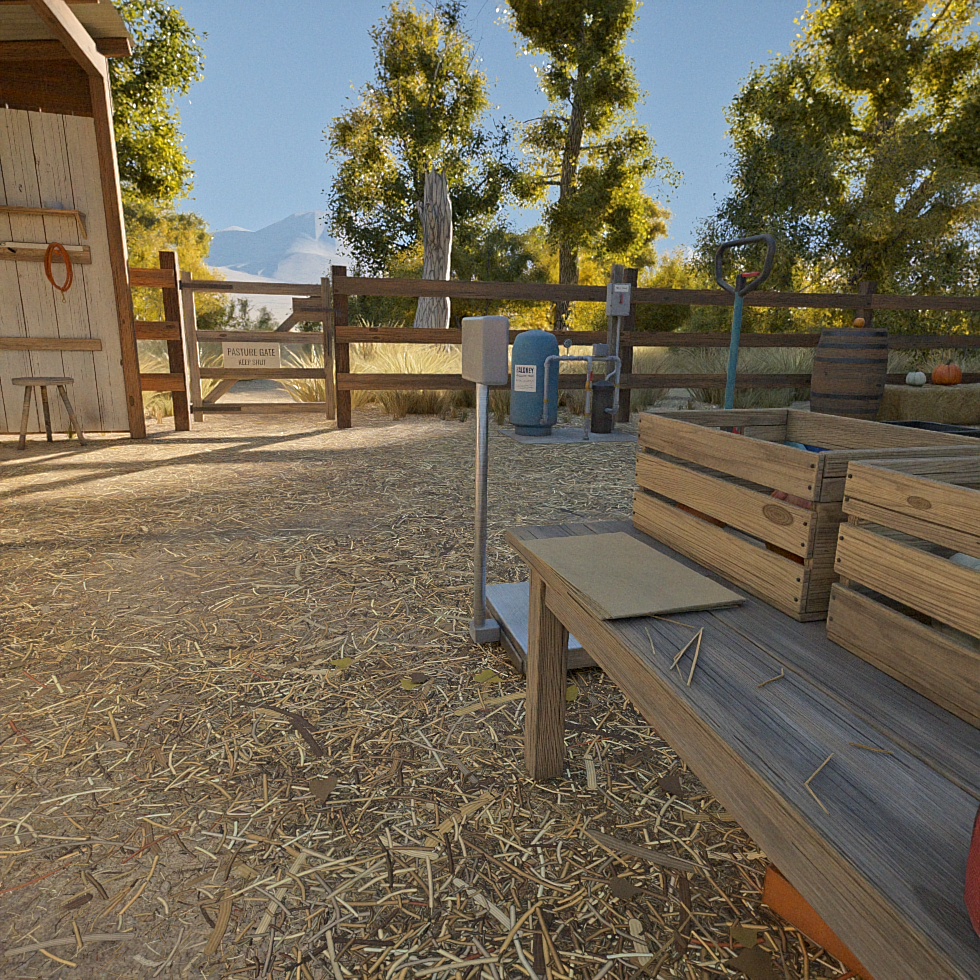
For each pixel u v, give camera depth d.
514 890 1.035
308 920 0.979
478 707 1.526
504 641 1.767
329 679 1.637
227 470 3.973
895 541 0.732
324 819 1.175
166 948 0.936
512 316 20.657
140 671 1.665
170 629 1.894
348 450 4.689
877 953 0.516
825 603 0.883
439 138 23.336
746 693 0.706
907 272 12.015
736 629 0.859
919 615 0.844
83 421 4.975
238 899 1.013
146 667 1.684
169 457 4.328
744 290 2.848
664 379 6.379
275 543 2.653
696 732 0.668
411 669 1.690
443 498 3.403
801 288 21.244
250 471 3.956
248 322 25.469
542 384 5.309
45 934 0.958
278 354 5.464
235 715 1.482
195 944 0.942
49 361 4.838
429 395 6.633
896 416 6.417
